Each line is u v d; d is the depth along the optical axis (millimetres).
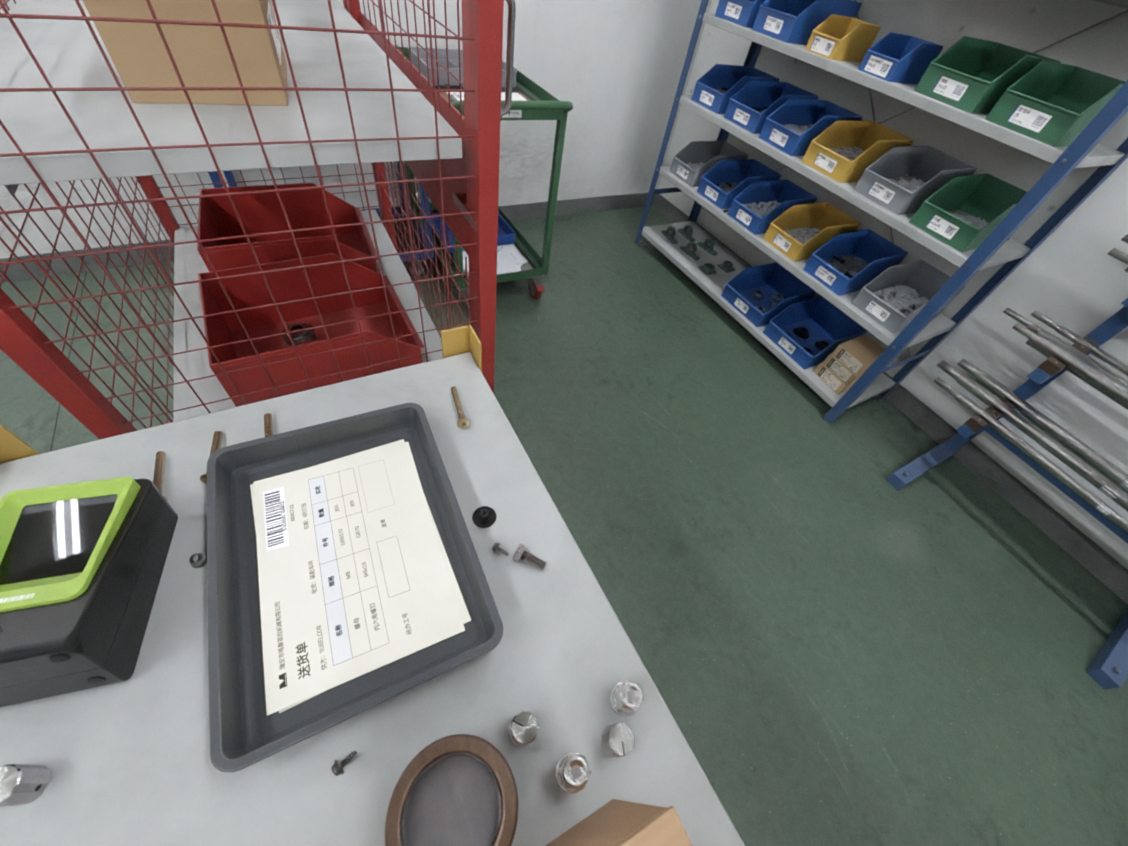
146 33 455
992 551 1637
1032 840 1075
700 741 1117
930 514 1709
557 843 281
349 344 806
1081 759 1212
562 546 436
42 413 1426
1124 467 1490
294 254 981
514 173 2510
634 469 1639
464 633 369
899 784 1116
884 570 1518
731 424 1865
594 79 2339
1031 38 1397
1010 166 1530
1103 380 1244
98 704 306
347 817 289
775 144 1833
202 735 305
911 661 1326
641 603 1323
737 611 1350
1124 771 1207
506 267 2103
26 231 1704
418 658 352
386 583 384
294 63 658
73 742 291
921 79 1366
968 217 1546
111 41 449
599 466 1625
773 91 2046
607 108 2490
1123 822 1125
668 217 3066
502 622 383
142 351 1653
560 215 2858
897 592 1470
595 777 323
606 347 2069
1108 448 1513
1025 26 1401
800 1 1778
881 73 1444
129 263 1942
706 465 1702
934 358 1908
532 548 430
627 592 1339
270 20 542
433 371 562
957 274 1403
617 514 1507
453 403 533
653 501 1562
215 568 344
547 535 441
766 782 1080
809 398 2050
